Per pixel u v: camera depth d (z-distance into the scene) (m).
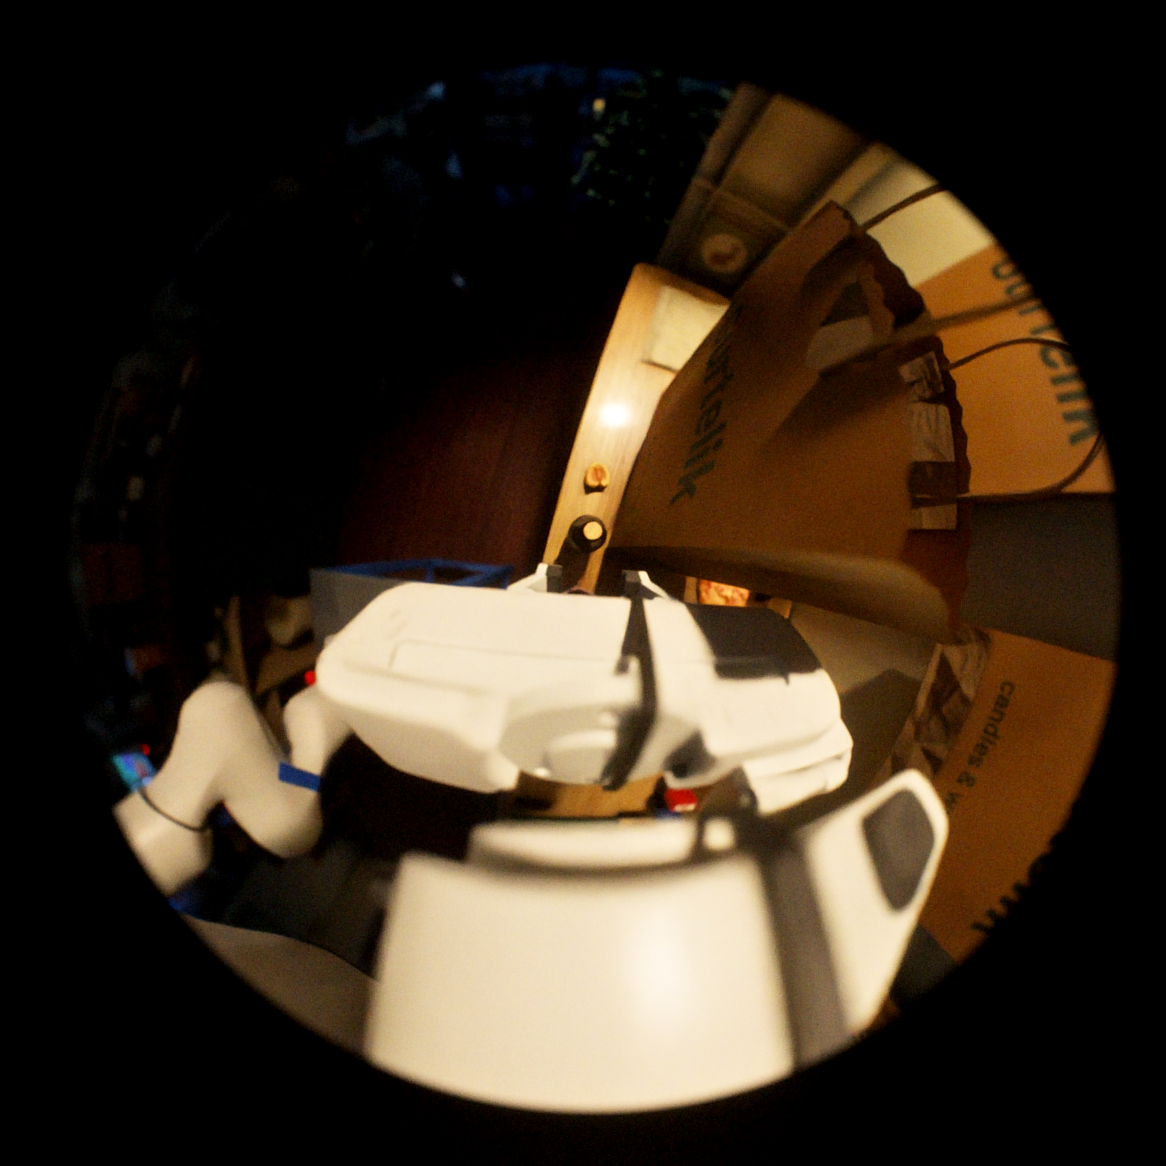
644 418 0.317
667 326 0.297
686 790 0.365
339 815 0.964
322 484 0.771
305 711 0.220
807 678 0.077
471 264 0.855
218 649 0.407
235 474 0.328
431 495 1.085
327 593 0.401
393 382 0.879
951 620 0.053
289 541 0.662
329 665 0.053
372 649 0.069
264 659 0.696
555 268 0.948
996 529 0.070
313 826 0.140
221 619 0.413
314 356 0.778
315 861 0.583
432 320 0.910
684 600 0.360
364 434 0.917
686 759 0.077
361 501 1.022
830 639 0.265
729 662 0.088
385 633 0.078
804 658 0.086
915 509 0.076
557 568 0.154
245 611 0.651
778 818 0.232
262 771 0.112
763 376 0.092
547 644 0.086
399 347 0.909
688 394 0.186
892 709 0.157
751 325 0.101
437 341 0.946
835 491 0.051
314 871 0.725
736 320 0.119
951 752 0.068
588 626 0.096
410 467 1.046
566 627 0.095
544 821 0.368
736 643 0.094
